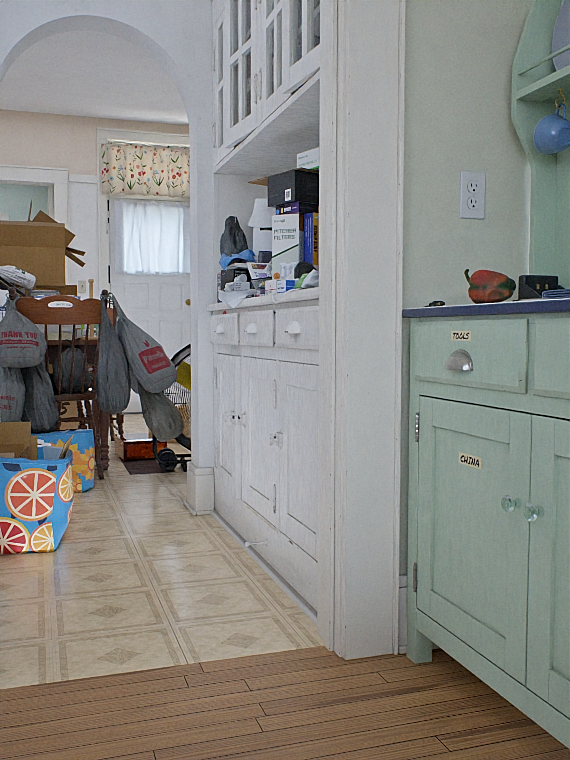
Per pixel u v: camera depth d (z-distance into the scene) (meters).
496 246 1.870
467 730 1.474
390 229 1.757
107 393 3.741
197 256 3.165
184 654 1.820
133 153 6.897
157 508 3.324
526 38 1.793
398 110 1.745
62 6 2.942
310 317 1.998
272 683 1.671
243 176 3.177
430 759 1.374
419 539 1.738
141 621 2.027
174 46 3.083
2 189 9.409
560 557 1.279
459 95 1.814
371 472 1.779
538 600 1.325
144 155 6.957
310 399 2.090
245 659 1.793
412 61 1.771
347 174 1.722
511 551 1.399
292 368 2.209
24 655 1.814
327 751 1.400
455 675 1.710
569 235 1.799
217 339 3.014
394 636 1.814
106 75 5.745
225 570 2.462
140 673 1.719
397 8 1.730
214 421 3.203
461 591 1.583
